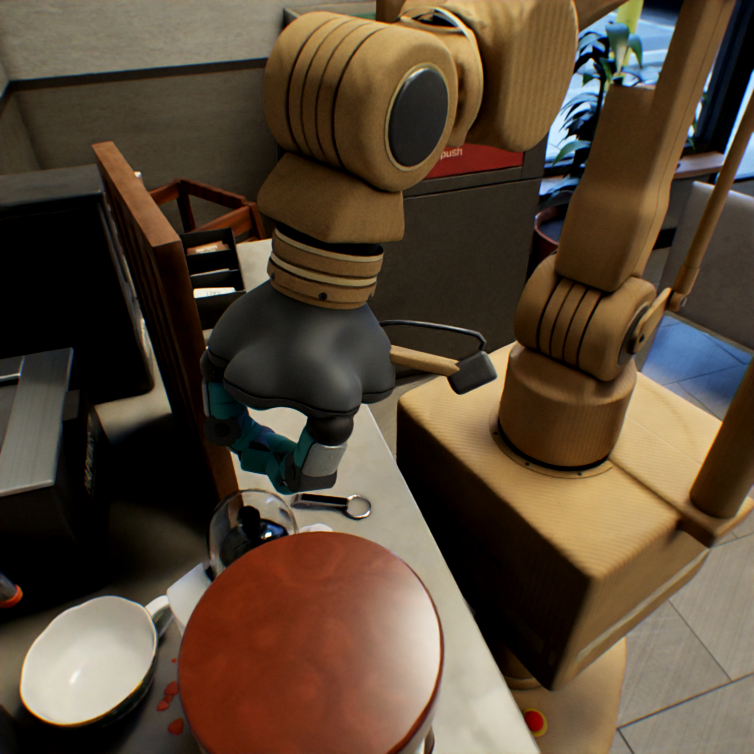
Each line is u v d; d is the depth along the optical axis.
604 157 0.587
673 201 2.879
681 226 1.905
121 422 0.769
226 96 1.995
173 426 0.761
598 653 0.820
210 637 0.208
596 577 0.643
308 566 0.229
